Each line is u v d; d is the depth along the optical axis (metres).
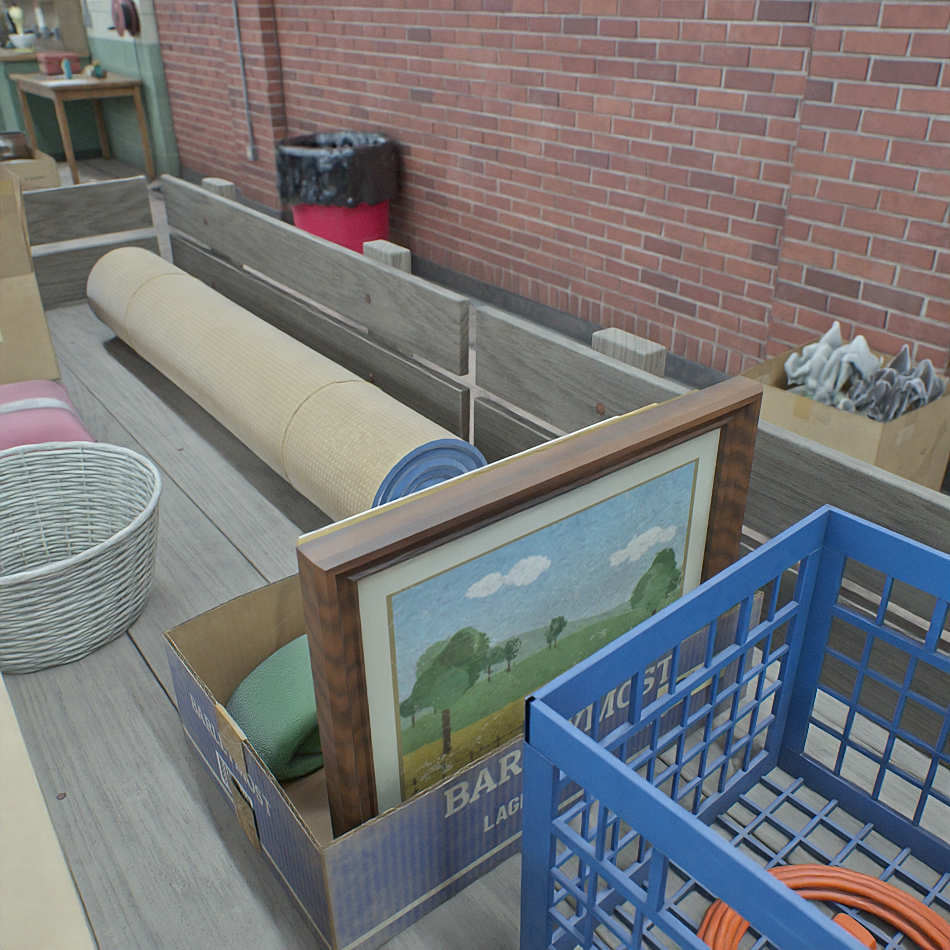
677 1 3.067
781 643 0.952
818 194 2.750
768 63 2.862
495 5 3.787
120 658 0.984
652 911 0.494
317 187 4.423
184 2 6.307
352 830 0.618
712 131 3.114
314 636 0.566
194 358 1.412
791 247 2.882
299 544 0.582
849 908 0.711
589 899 0.543
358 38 4.696
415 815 0.647
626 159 3.459
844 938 0.391
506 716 0.729
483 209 4.269
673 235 3.385
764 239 3.070
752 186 3.045
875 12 2.454
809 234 2.821
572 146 3.678
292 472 1.183
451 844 0.691
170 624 1.034
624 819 0.486
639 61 3.276
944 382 2.540
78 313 2.006
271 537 1.193
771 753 0.816
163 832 0.783
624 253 3.619
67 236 2.023
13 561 1.121
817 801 0.802
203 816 0.797
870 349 2.770
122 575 0.964
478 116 4.094
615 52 3.352
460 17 3.989
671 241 3.408
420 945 0.688
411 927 0.701
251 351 1.326
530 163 3.906
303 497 1.284
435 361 1.350
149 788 0.825
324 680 0.577
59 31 7.785
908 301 2.623
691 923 0.692
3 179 1.476
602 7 3.332
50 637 0.934
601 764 0.486
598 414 1.086
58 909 0.376
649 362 1.032
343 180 4.394
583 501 0.683
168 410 1.548
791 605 0.729
